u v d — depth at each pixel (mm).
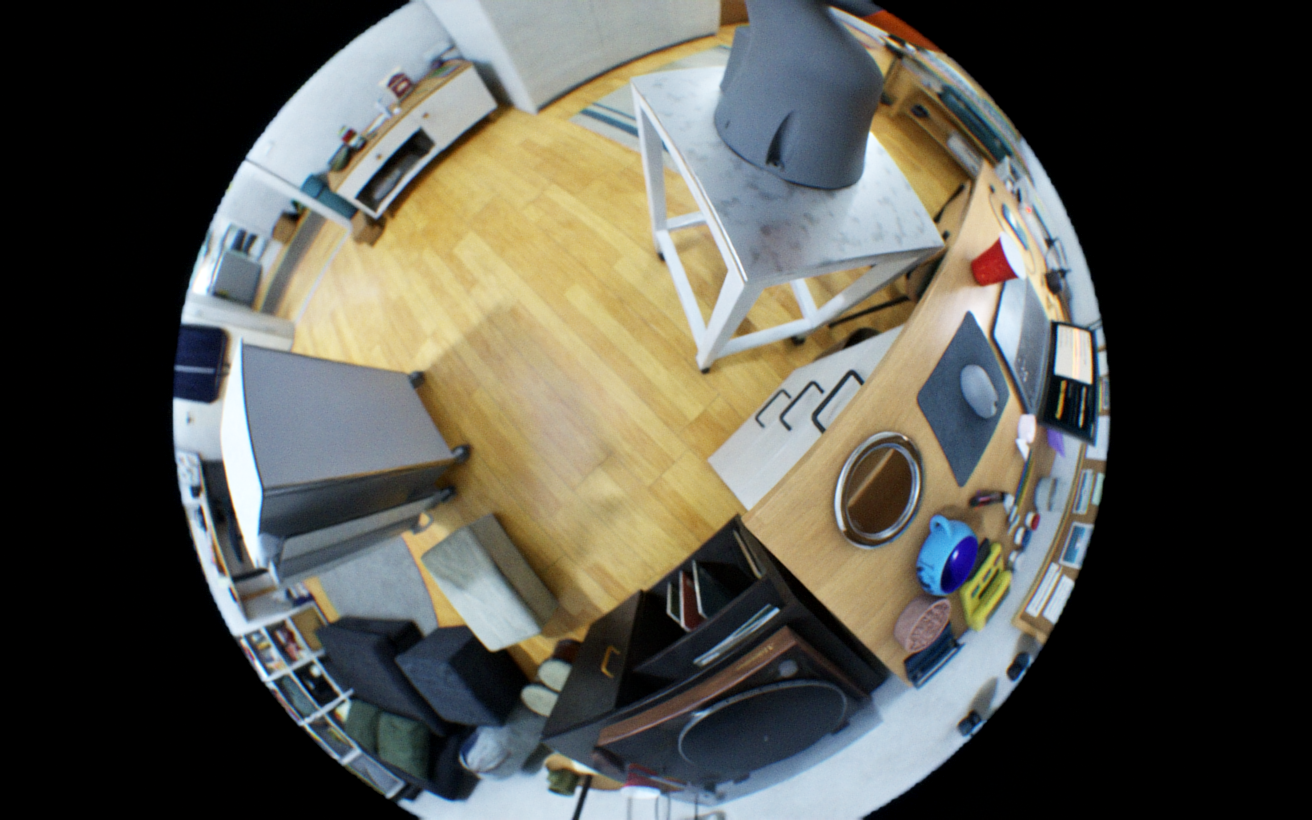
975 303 320
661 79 364
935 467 325
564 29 724
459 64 726
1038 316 279
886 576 327
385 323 1233
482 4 334
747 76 237
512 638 862
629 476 1105
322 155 690
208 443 683
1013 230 291
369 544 673
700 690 384
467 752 617
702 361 915
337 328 1280
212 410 666
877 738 253
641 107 426
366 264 1274
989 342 316
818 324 824
